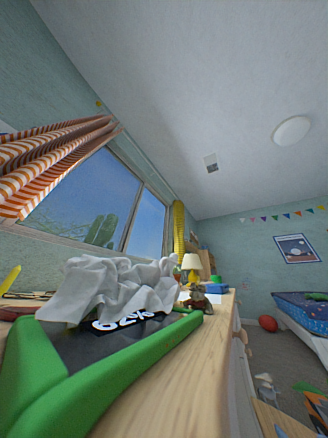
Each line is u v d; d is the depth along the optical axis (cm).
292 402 49.5
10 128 32.4
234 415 10.2
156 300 18.4
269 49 59.2
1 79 34.7
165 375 6.8
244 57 61.2
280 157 125.8
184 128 105.7
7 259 28.0
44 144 33.0
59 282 37.4
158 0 51.0
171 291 22.5
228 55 60.8
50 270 36.2
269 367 66.7
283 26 55.1
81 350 7.1
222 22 53.8
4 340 8.9
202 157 134.6
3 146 23.8
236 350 39.5
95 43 59.0
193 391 5.8
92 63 64.6
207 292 50.7
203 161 139.7
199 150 127.0
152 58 62.6
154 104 87.2
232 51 59.7
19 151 25.3
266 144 113.6
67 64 60.8
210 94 78.9
